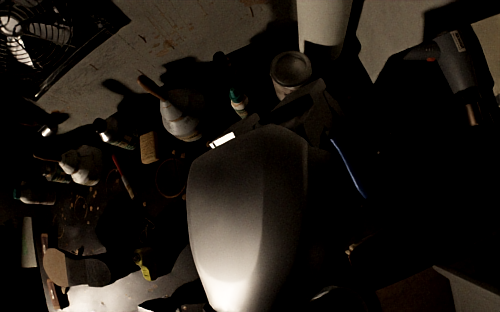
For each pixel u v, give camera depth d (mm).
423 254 314
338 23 322
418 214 332
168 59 469
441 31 175
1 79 294
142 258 407
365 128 392
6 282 1445
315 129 92
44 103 426
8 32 234
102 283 387
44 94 402
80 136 621
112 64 418
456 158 325
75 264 418
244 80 486
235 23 426
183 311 418
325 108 111
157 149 502
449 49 304
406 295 952
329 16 306
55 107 458
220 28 429
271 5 401
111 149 546
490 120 314
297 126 87
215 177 100
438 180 331
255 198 80
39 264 592
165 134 517
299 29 392
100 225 526
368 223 358
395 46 278
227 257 85
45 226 609
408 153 359
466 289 622
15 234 682
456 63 299
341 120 131
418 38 220
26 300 1545
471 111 297
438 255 303
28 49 328
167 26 381
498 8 92
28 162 634
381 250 310
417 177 345
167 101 389
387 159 369
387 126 380
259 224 76
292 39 474
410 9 209
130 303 457
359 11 334
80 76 408
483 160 303
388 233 312
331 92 425
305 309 80
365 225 359
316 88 109
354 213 369
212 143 152
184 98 409
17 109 395
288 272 68
